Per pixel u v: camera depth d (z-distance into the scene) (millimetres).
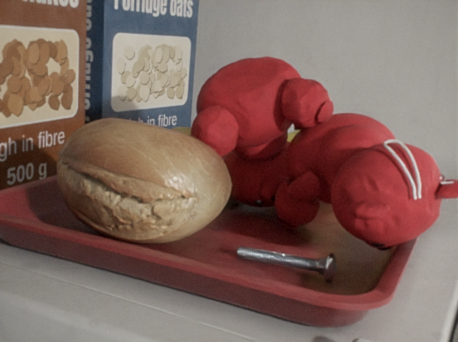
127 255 403
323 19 851
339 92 859
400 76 819
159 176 438
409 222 425
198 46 944
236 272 379
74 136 477
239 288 385
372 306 355
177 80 824
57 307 381
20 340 392
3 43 552
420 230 436
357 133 479
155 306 392
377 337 378
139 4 728
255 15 894
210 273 379
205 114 501
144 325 366
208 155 463
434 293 452
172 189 440
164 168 440
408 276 480
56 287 408
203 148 463
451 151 808
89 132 467
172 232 460
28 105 595
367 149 442
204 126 494
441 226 619
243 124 515
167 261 390
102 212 458
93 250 428
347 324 376
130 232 460
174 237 468
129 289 413
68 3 628
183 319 377
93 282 419
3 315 395
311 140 506
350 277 456
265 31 891
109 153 446
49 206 544
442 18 786
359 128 485
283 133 542
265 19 888
